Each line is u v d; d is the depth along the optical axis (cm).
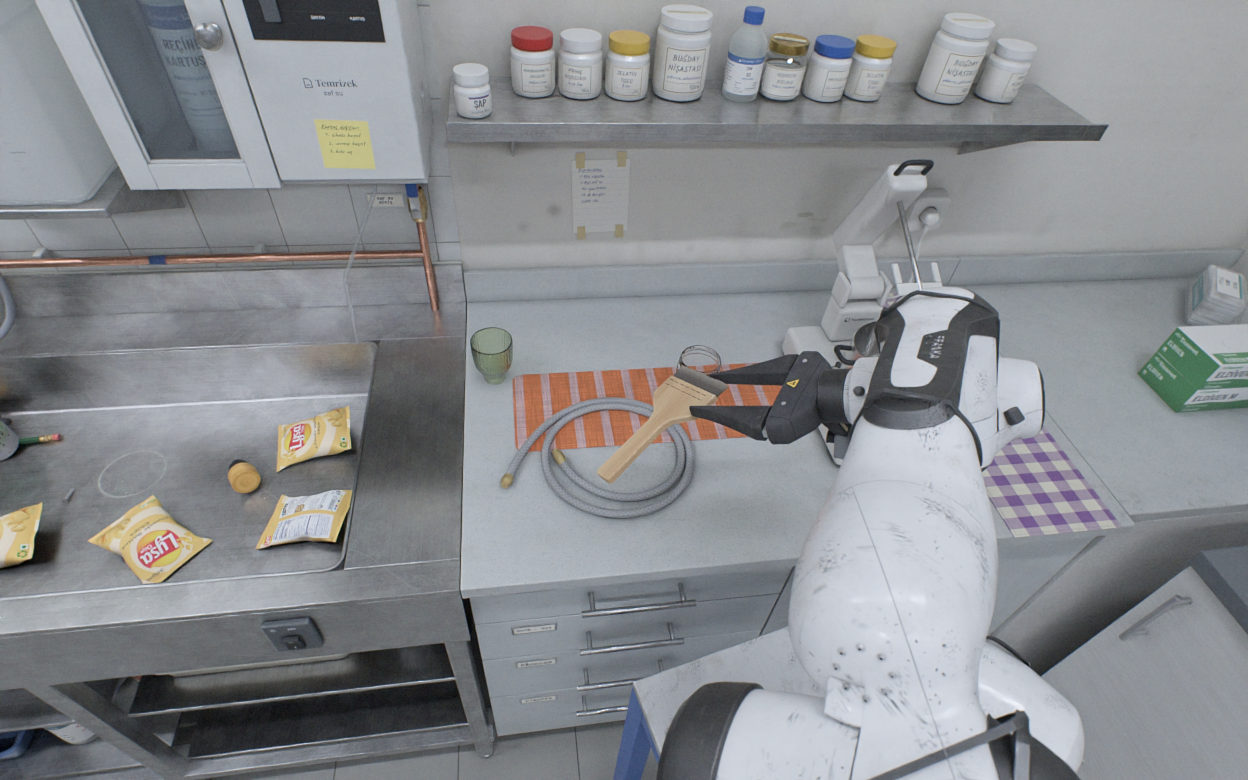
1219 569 113.9
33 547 114.9
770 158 137.7
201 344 136.0
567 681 142.7
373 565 104.1
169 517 121.1
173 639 100.8
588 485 115.7
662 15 108.6
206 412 143.0
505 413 128.3
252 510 126.9
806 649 34.8
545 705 151.2
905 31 122.8
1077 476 126.4
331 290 144.0
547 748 170.1
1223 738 116.2
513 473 116.7
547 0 110.9
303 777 162.0
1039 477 125.6
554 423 127.0
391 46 91.3
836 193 146.1
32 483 127.9
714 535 112.1
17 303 135.7
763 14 108.9
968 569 34.6
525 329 145.9
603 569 106.2
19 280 132.2
